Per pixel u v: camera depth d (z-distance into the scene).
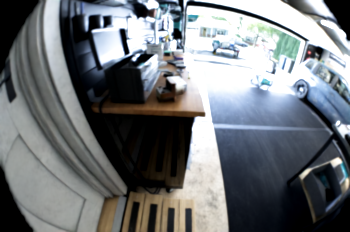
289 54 7.091
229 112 2.119
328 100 1.856
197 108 0.460
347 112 1.194
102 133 0.577
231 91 2.812
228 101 2.422
